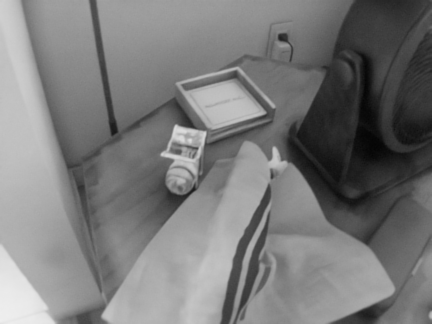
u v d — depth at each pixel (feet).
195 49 3.165
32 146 1.575
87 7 2.517
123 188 1.624
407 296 1.359
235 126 1.879
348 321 1.289
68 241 2.127
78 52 2.728
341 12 3.525
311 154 1.743
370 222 1.587
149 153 1.768
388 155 1.752
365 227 1.568
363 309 1.301
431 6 1.146
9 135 1.484
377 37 1.282
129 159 1.735
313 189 1.689
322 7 3.390
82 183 3.633
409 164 1.723
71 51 2.697
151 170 1.701
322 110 1.563
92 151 1.752
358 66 1.311
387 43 1.252
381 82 1.303
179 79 3.317
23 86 1.487
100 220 1.509
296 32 3.483
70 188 3.087
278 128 1.937
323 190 1.689
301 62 3.789
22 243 1.970
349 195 1.605
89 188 1.610
